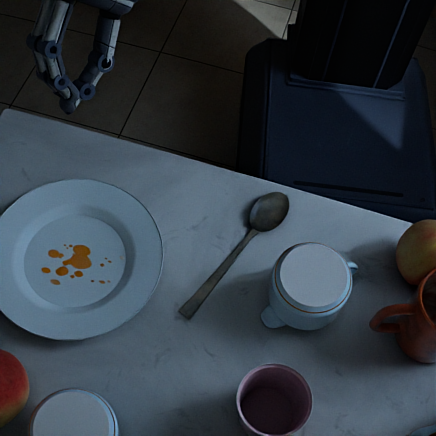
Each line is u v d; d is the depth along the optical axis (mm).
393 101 1503
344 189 1364
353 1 1273
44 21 574
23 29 1909
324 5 1299
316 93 1498
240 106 1670
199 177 782
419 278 679
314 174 1380
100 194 742
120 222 729
